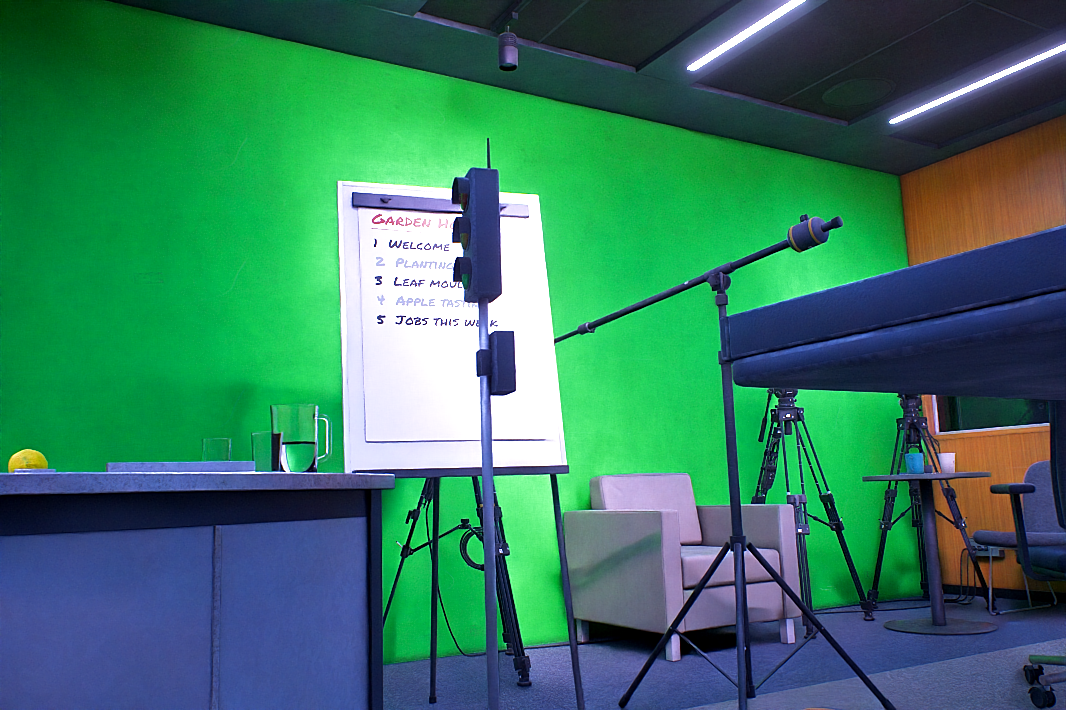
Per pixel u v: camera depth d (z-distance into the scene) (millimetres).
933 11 4160
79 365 3539
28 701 1501
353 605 2136
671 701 3088
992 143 5703
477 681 3539
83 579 1585
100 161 3688
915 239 6150
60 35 3683
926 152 5852
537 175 4759
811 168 5841
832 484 5512
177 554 1720
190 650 1718
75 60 3698
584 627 4399
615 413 4784
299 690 1933
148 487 1633
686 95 4889
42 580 1539
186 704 1699
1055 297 287
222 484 1750
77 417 3509
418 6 3918
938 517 5900
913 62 4656
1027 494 5119
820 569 5358
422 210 3133
